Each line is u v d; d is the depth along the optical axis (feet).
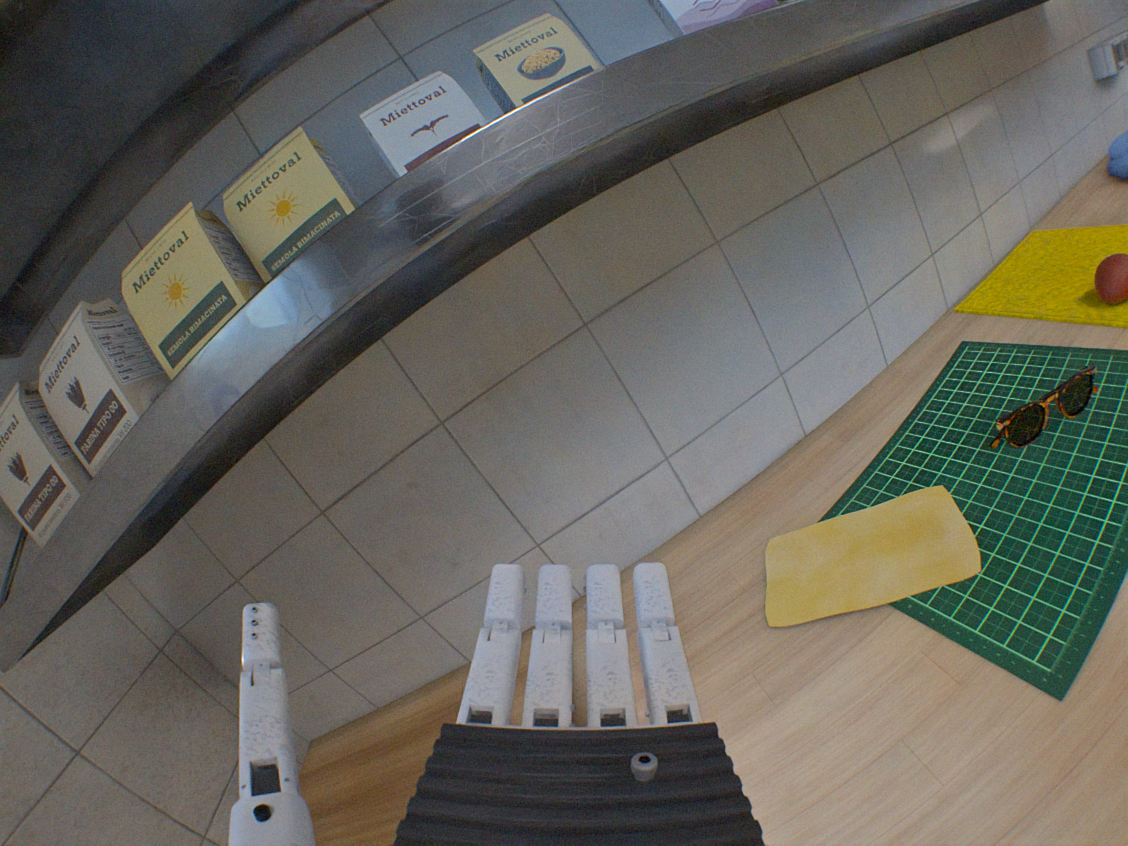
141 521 1.478
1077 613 0.617
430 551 1.806
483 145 0.642
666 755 0.291
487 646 0.483
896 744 0.720
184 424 0.667
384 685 1.966
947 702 0.713
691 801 0.239
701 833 0.205
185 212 0.880
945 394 1.490
